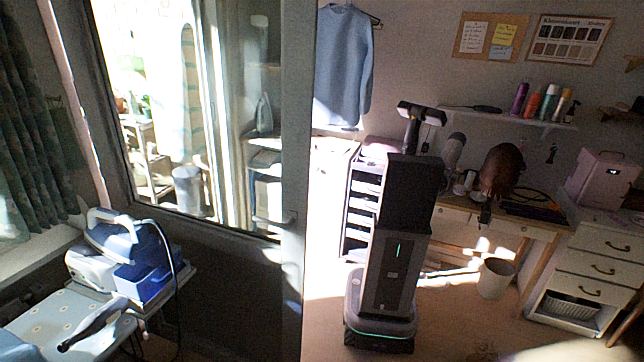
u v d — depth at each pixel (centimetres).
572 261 174.6
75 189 124.7
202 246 137.2
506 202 183.2
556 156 192.4
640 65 161.8
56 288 125.9
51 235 115.7
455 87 195.2
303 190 101.4
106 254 105.2
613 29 159.5
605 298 177.1
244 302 144.1
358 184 205.1
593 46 164.4
